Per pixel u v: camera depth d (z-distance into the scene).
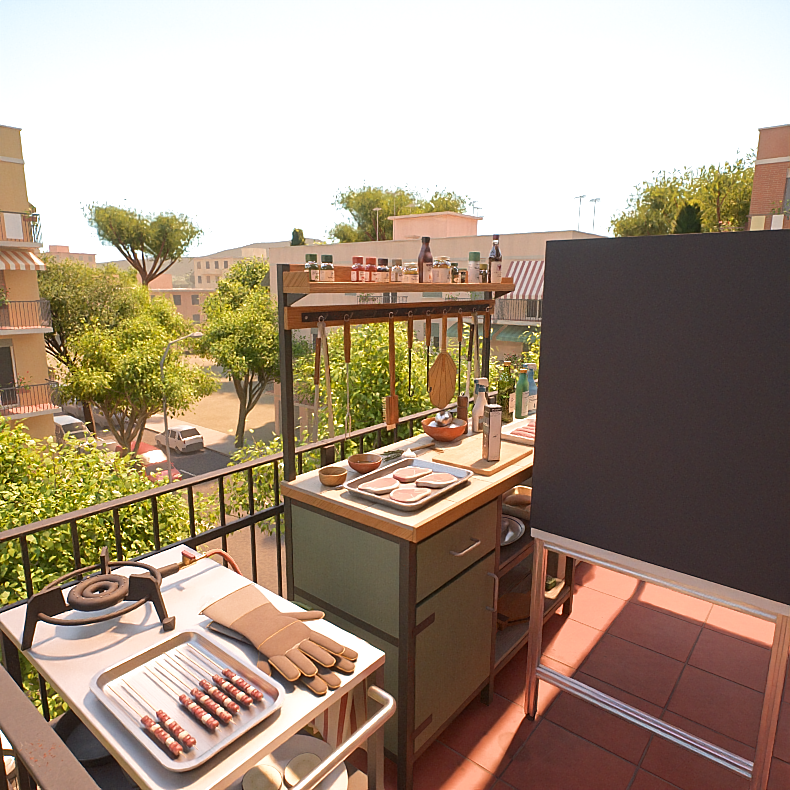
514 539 2.178
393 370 2.096
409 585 1.571
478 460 2.015
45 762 0.690
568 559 2.625
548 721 2.019
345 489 1.780
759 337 1.385
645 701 2.116
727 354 1.435
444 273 2.221
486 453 2.001
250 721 0.906
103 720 0.939
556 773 1.802
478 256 2.414
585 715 2.046
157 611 1.205
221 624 1.181
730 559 1.501
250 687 0.994
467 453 2.099
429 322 2.244
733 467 1.464
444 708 1.820
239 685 1.006
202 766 0.851
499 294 2.672
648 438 1.592
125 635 1.166
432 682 1.737
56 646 1.130
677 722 2.015
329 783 1.175
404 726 1.664
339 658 1.075
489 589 1.962
